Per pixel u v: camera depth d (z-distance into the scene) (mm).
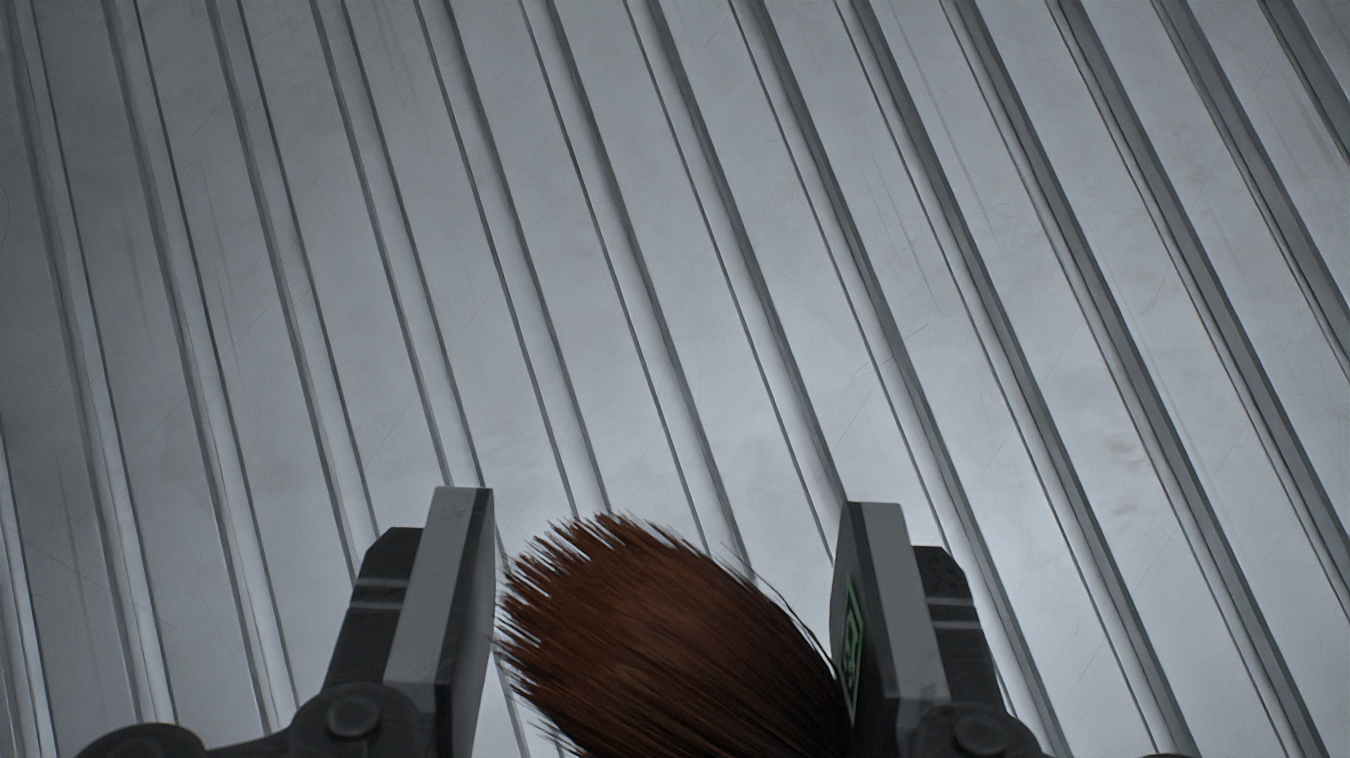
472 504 161
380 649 144
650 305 414
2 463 400
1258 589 371
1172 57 426
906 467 384
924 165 426
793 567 375
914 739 129
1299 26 431
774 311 400
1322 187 410
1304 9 431
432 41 445
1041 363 393
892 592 150
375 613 149
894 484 382
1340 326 403
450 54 443
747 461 385
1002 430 387
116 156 419
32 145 423
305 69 428
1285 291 400
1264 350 394
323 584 375
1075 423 387
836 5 434
